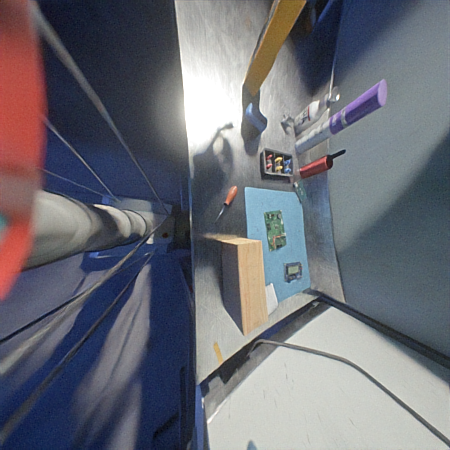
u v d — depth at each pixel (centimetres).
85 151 87.4
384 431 29.3
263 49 34.8
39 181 6.9
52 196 19.4
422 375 38.1
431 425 30.7
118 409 90.4
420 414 32.2
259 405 29.5
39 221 15.3
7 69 6.6
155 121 108.6
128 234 37.4
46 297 77.5
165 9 121.2
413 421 31.2
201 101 34.1
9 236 6.4
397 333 45.7
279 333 43.0
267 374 33.5
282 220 47.5
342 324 47.9
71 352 14.8
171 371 103.5
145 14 113.4
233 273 28.1
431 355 43.1
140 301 94.9
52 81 86.0
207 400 30.2
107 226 26.1
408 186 42.1
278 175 47.4
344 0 58.1
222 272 33.8
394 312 45.7
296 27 55.5
